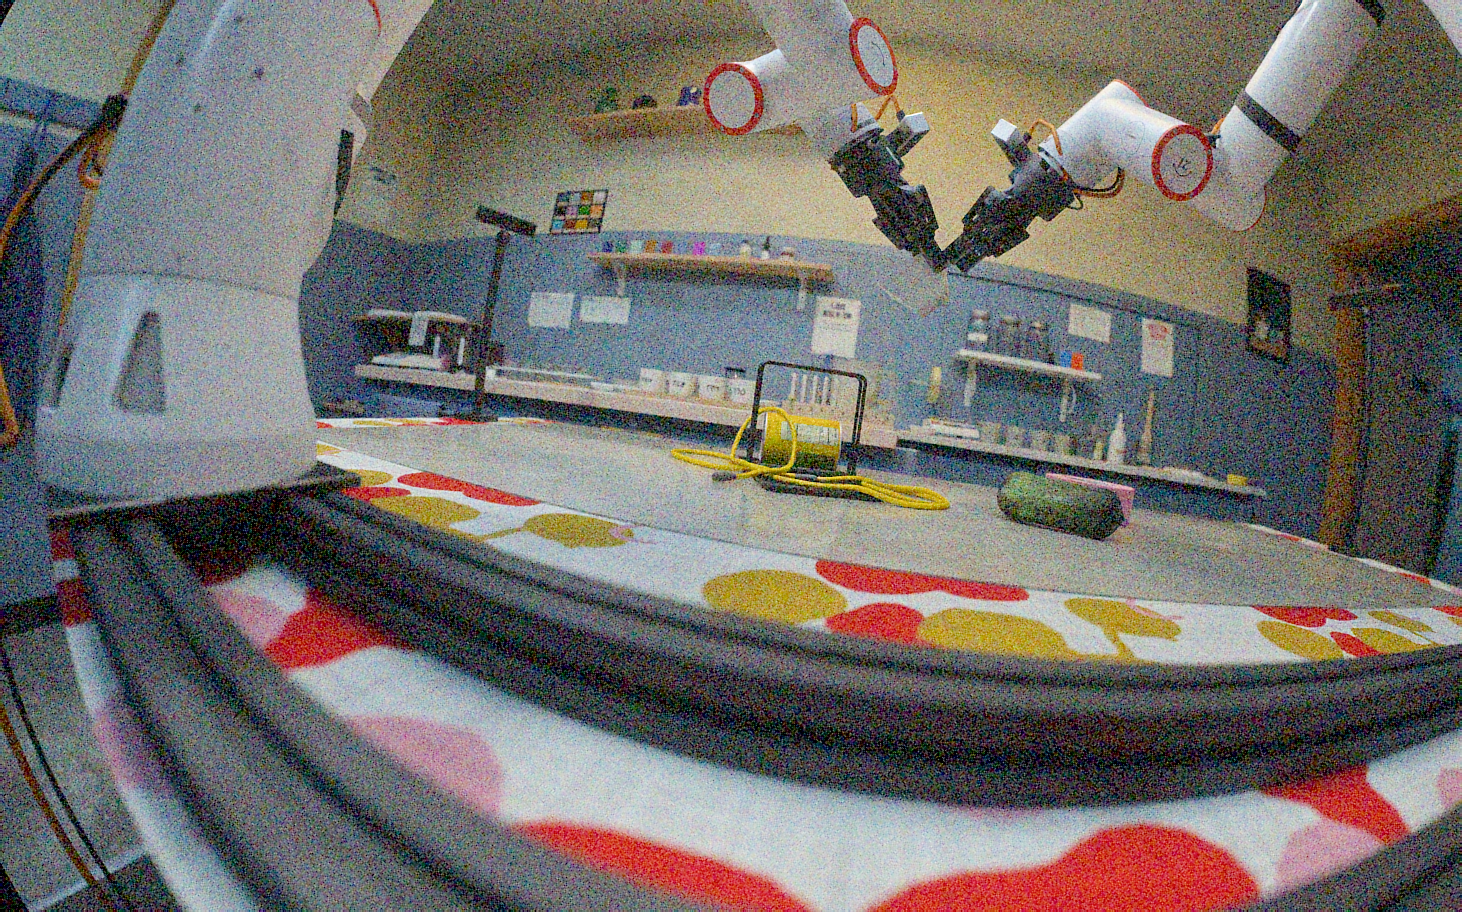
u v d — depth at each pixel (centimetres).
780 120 46.1
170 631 5.3
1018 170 49.2
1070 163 44.8
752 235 178.8
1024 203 50.3
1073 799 9.0
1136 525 57.9
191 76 6.7
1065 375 152.6
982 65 158.4
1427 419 106.6
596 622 11.3
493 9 148.3
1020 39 143.8
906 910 6.6
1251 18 77.7
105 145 44.4
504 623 11.6
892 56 39.3
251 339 12.2
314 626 11.6
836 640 12.2
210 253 9.8
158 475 8.4
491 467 42.5
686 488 47.4
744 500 45.4
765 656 11.0
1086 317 156.6
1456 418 105.8
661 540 29.9
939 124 163.8
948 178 164.8
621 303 188.9
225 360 11.0
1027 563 33.4
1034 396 162.0
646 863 7.3
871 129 50.8
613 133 181.9
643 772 10.1
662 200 184.4
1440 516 107.6
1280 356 139.7
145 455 7.9
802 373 178.0
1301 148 120.4
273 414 13.3
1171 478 110.9
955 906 6.6
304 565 13.8
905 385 170.1
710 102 46.2
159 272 8.1
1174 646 18.8
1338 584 28.2
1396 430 113.9
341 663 10.5
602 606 13.0
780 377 179.7
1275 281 137.1
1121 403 155.7
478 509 29.2
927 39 160.0
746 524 36.3
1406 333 108.8
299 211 13.7
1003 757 9.8
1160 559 37.6
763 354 180.1
